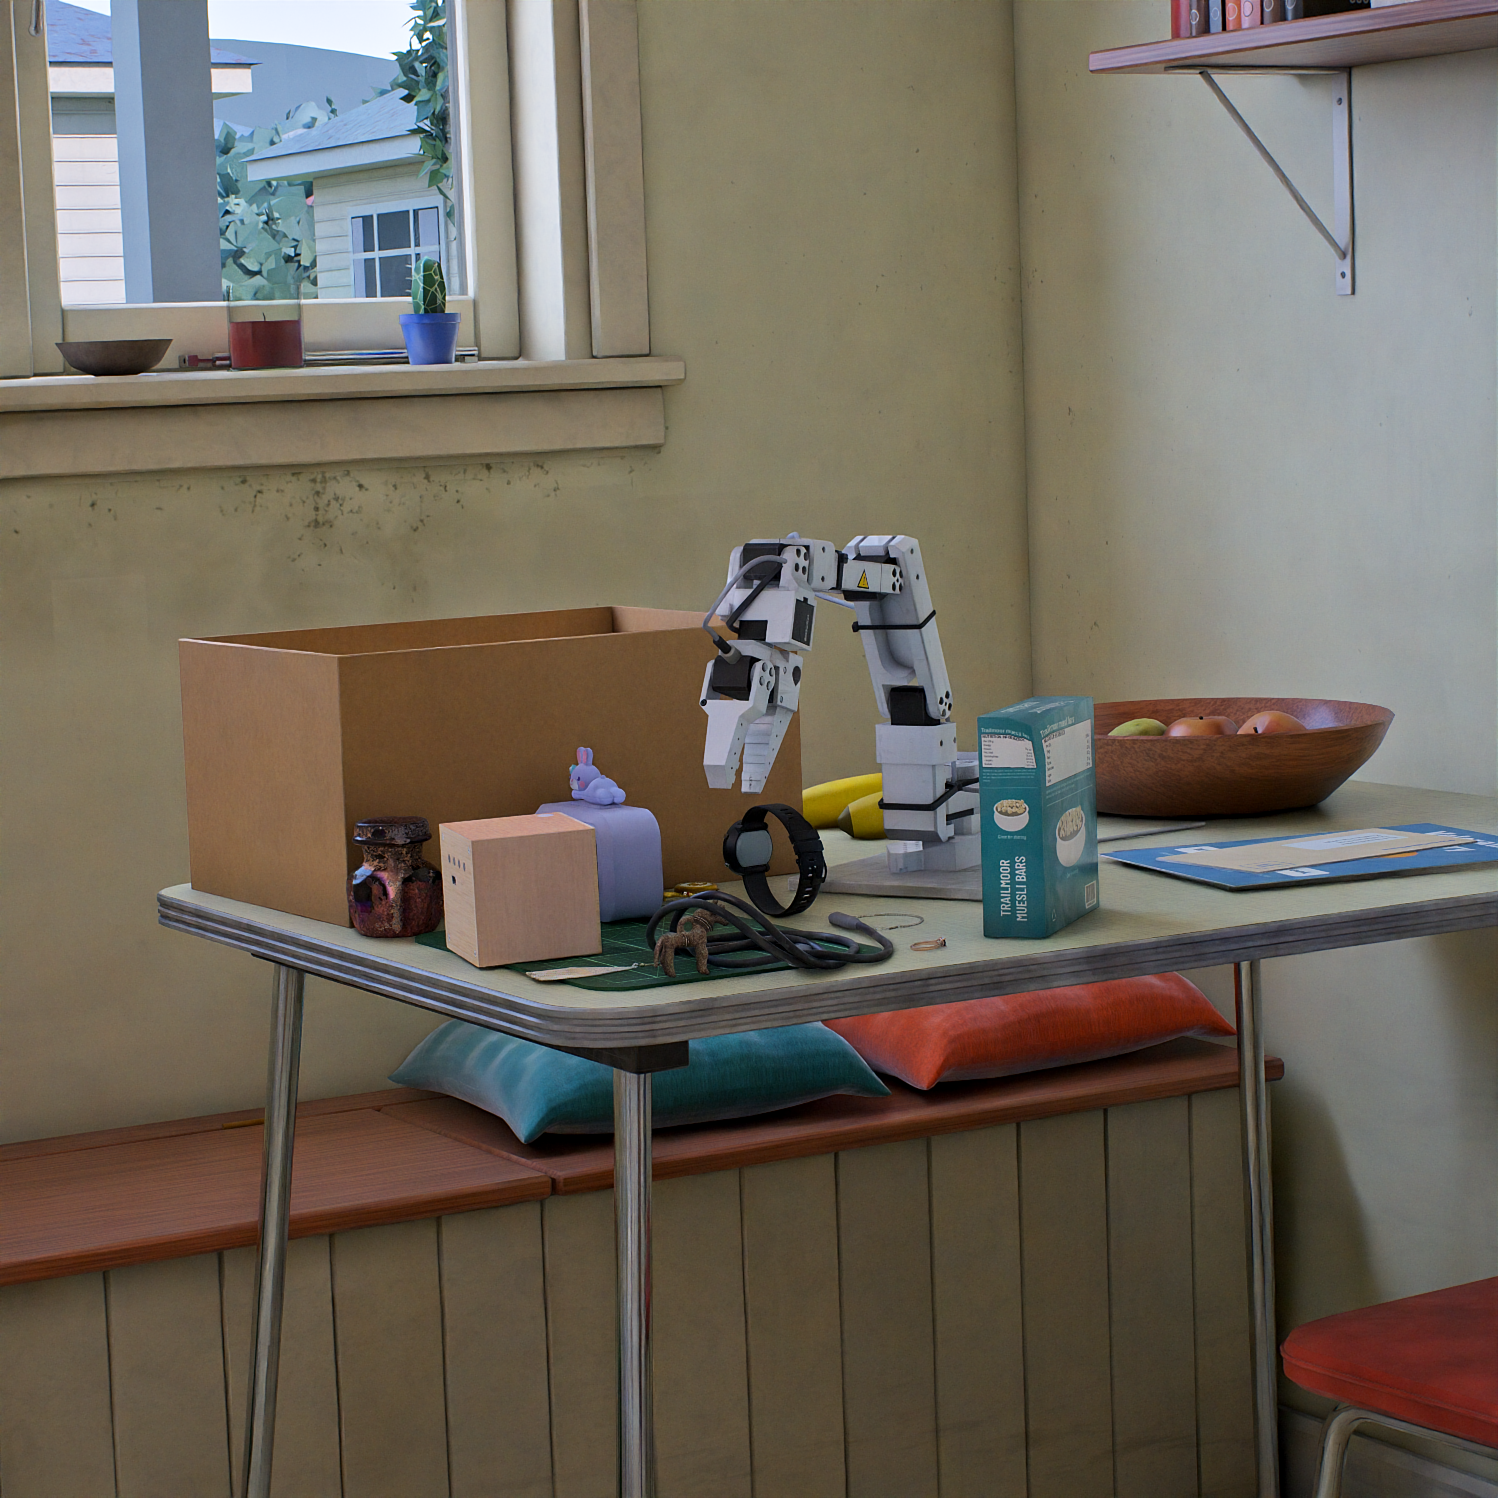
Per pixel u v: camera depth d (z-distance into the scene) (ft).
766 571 8.335
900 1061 11.265
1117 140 12.182
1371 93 11.067
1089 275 12.380
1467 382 10.806
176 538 11.245
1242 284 11.676
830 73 12.288
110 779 11.193
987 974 7.893
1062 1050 11.481
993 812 8.158
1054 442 12.635
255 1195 10.221
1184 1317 11.617
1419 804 10.251
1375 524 11.216
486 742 8.832
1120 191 12.191
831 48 12.284
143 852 11.263
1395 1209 11.405
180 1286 9.901
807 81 12.246
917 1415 11.132
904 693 8.936
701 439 12.140
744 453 12.226
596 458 11.950
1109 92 12.198
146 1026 11.308
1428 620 11.043
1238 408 11.746
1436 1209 11.236
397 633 9.694
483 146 11.987
